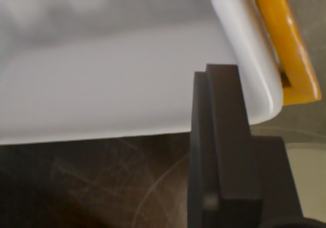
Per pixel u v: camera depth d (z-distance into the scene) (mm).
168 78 197
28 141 220
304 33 220
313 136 251
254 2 173
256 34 166
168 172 293
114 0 204
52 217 348
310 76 184
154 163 291
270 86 173
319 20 215
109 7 205
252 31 164
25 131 219
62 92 216
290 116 248
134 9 204
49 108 216
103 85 209
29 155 315
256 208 84
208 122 101
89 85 212
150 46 205
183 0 195
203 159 93
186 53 197
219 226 86
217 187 87
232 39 165
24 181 332
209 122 101
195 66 194
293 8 196
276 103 176
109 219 333
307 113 244
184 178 292
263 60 168
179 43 200
